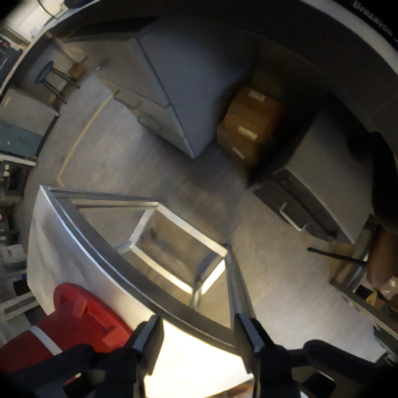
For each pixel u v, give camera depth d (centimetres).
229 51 28.5
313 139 25.9
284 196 37.0
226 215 77.6
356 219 23.2
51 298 17.1
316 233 37.2
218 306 76.3
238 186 77.0
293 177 27.6
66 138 101.7
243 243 75.6
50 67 61.2
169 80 25.0
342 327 56.6
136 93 33.8
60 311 12.0
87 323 12.2
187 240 80.5
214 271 64.1
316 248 67.9
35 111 76.8
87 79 103.2
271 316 70.3
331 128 24.9
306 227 41.1
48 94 101.3
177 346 12.9
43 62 65.4
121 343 13.1
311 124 26.1
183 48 19.8
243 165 76.8
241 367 11.4
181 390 12.5
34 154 103.2
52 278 16.8
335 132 24.6
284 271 70.9
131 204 46.5
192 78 29.3
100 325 13.1
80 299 13.8
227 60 31.6
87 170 94.2
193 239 80.0
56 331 8.5
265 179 39.2
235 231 76.6
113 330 12.7
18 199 117.6
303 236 69.9
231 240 76.7
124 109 90.8
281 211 39.4
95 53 19.1
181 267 80.6
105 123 93.2
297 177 26.9
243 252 75.5
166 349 13.1
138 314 13.8
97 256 16.0
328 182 25.2
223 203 78.0
